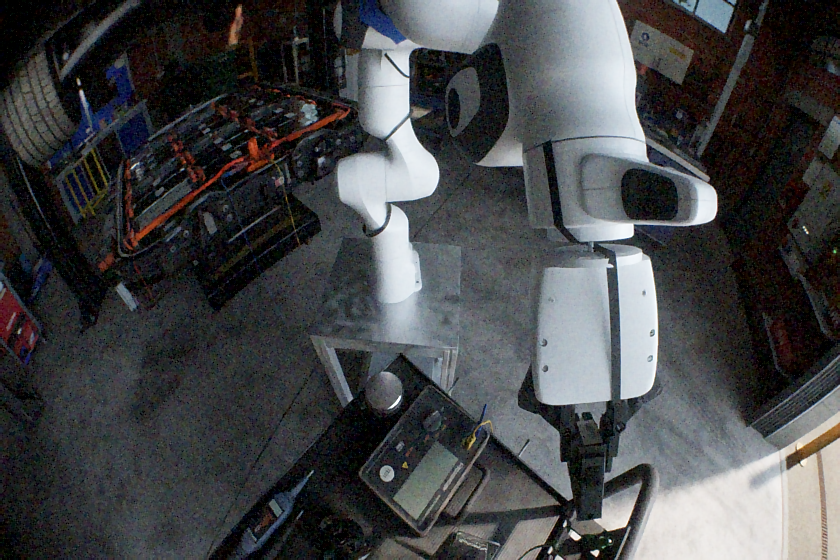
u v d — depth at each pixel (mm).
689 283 2507
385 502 485
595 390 219
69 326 1279
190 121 1351
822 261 1397
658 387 226
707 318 2299
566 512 549
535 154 167
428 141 3087
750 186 2770
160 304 1598
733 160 3045
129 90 2102
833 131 1076
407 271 853
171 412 1270
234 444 1286
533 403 249
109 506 874
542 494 592
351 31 335
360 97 497
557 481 1453
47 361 1041
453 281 968
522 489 593
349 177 588
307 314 1741
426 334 854
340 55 2396
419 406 583
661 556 1283
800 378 1314
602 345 203
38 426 775
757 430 1767
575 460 251
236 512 1129
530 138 167
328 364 931
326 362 918
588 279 189
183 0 951
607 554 272
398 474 514
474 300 1964
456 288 954
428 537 525
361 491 548
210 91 2890
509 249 2270
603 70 128
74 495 769
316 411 1459
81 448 932
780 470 1603
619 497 1438
